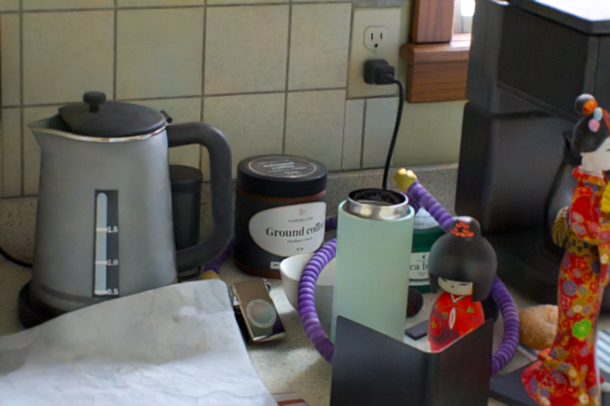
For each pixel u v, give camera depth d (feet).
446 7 5.890
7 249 5.442
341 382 4.373
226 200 5.009
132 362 4.655
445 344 4.747
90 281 4.735
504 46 5.317
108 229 4.691
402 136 6.056
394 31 5.866
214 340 4.728
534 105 5.165
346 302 4.711
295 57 5.726
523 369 4.695
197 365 4.661
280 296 5.267
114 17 5.381
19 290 5.193
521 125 5.499
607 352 4.931
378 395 4.277
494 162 5.504
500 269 5.472
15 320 4.941
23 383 4.480
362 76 5.872
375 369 4.265
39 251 4.830
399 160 6.087
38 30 5.277
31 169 5.434
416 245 5.276
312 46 5.740
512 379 4.622
